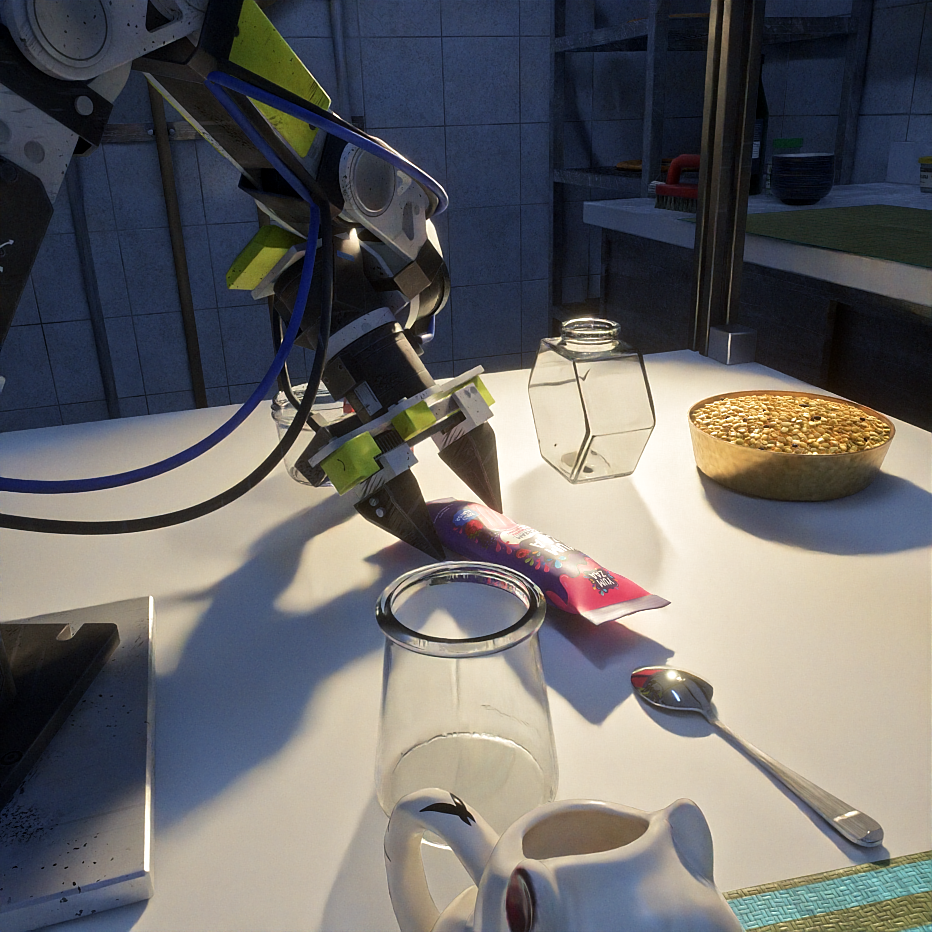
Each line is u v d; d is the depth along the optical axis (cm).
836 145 189.5
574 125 227.4
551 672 44.5
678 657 45.4
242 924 31.1
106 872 31.7
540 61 219.1
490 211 228.5
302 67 46.1
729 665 44.6
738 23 86.7
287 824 35.4
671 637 47.1
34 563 57.2
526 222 232.6
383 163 51.6
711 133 92.6
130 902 31.8
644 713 41.3
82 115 36.8
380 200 52.0
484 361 242.8
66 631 45.6
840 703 41.5
